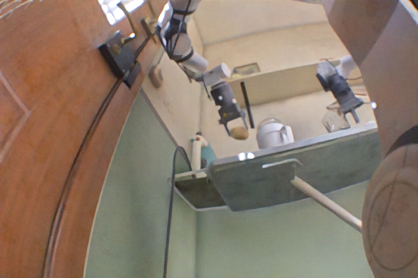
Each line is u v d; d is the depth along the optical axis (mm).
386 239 87
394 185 90
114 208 377
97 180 335
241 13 1732
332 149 461
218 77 778
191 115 1071
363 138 430
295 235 633
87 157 325
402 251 66
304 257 566
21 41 196
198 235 755
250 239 682
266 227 693
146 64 631
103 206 347
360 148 460
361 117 846
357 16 144
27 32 206
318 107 989
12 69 186
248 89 1075
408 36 89
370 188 126
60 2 276
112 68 460
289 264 569
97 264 277
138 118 555
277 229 673
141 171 514
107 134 392
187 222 714
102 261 292
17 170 186
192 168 635
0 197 145
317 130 899
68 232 235
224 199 659
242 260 636
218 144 1047
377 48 140
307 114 984
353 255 490
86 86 366
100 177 344
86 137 349
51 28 264
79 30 347
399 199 83
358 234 531
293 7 1630
